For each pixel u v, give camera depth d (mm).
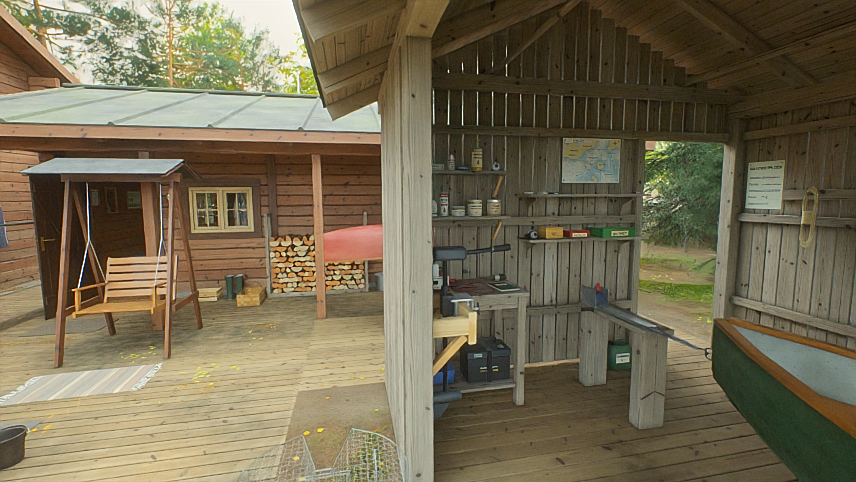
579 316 3459
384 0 1536
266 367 3439
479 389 2735
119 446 2370
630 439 2399
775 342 1837
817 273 3000
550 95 3191
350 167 6159
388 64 2290
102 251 6094
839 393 1664
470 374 2796
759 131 3355
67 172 3297
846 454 1201
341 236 4251
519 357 2758
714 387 3035
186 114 4496
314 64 2155
